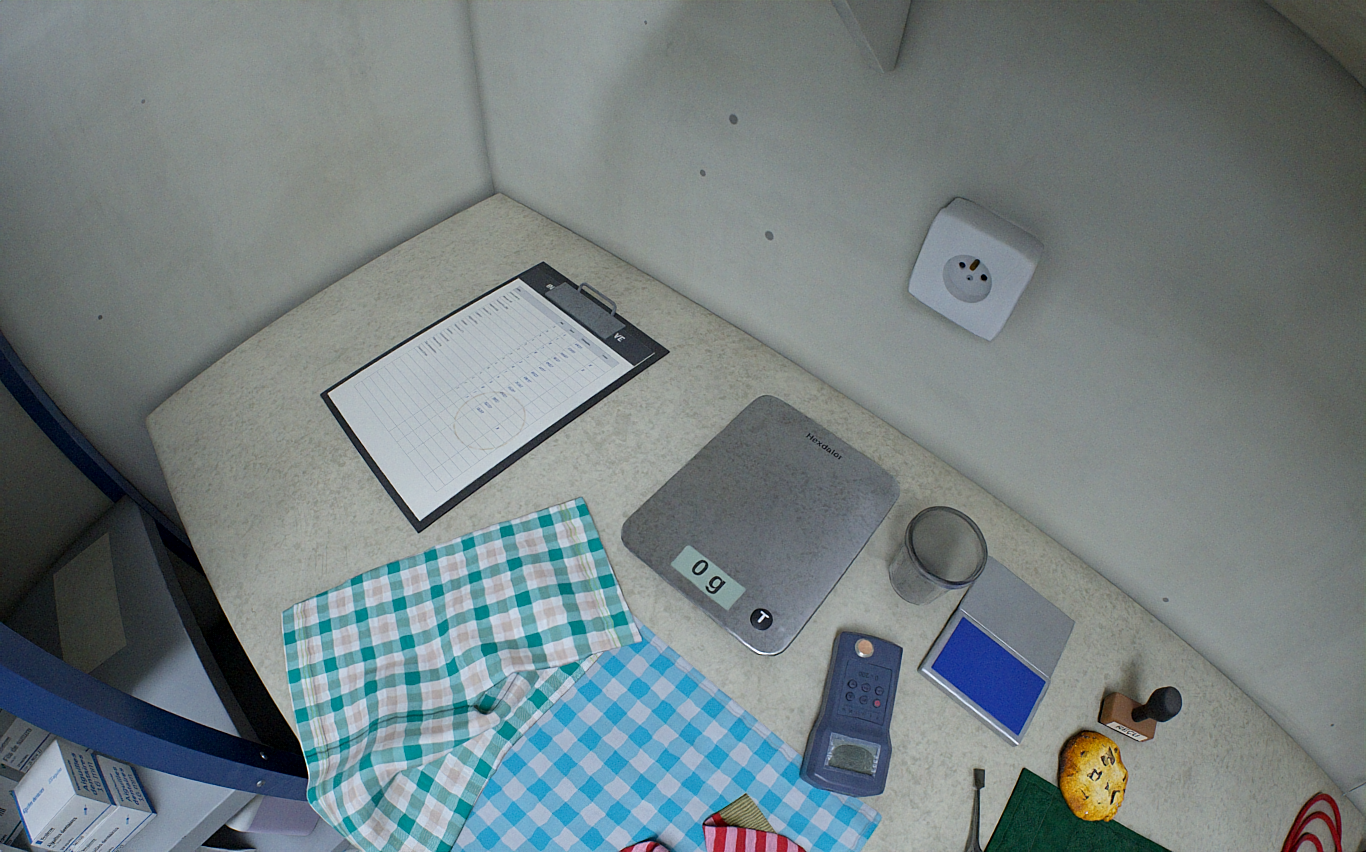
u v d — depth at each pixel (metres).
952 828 0.356
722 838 0.343
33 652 0.196
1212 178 0.242
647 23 0.463
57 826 0.232
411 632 0.426
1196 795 0.343
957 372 0.487
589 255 0.725
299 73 0.491
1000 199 0.365
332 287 0.678
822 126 0.427
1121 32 0.230
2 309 0.321
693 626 0.451
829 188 0.462
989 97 0.322
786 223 0.518
